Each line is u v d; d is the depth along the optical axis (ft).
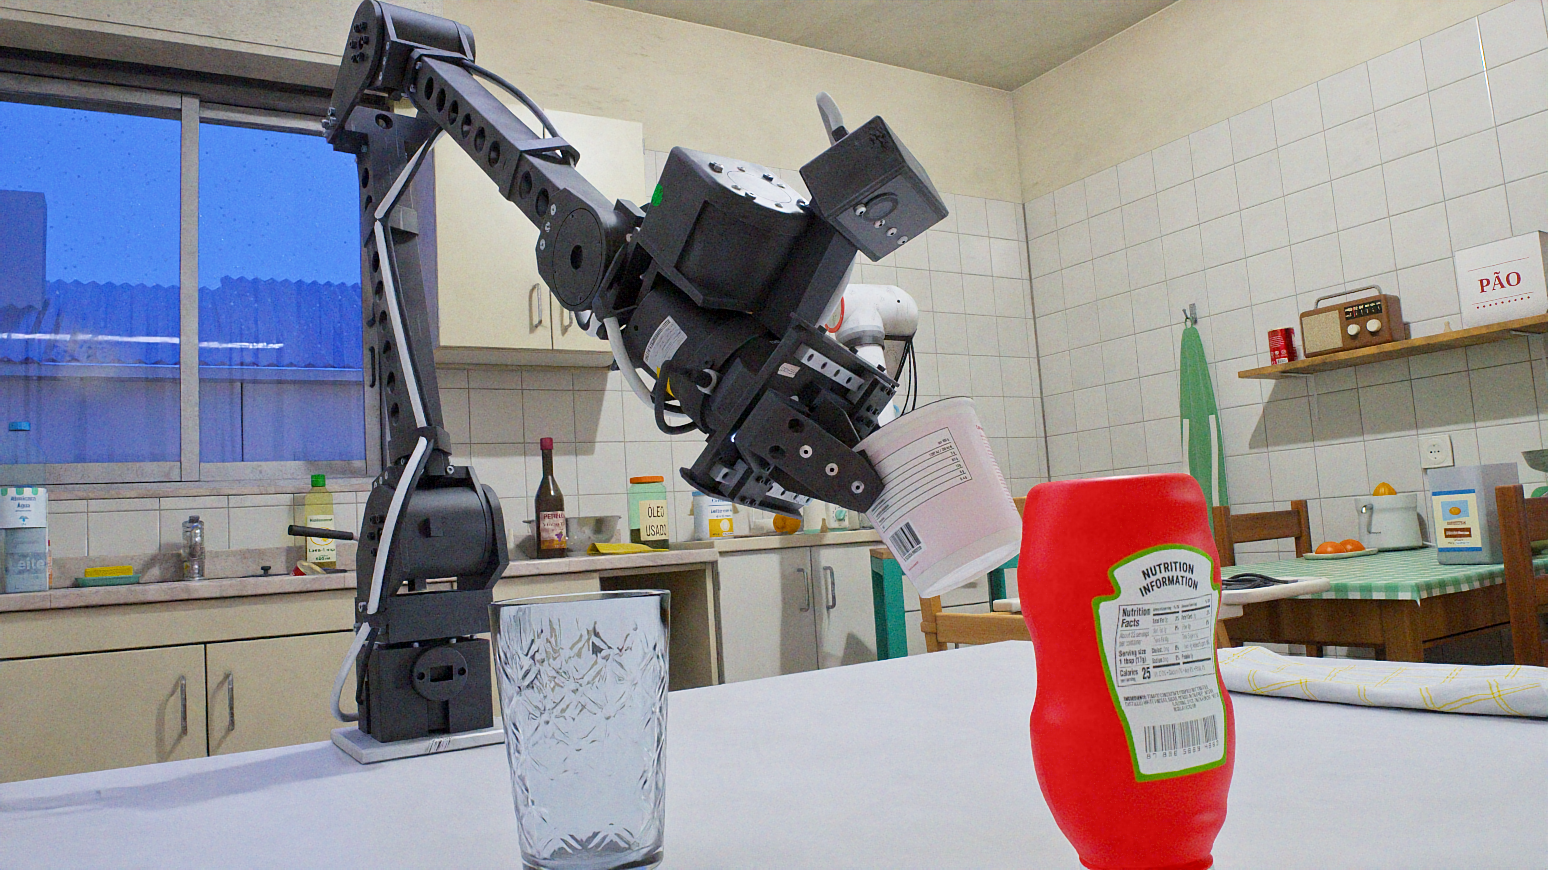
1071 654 1.133
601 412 9.986
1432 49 8.871
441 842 1.699
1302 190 9.960
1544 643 5.679
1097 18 11.461
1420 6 8.948
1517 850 1.285
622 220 1.893
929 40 11.778
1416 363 9.043
